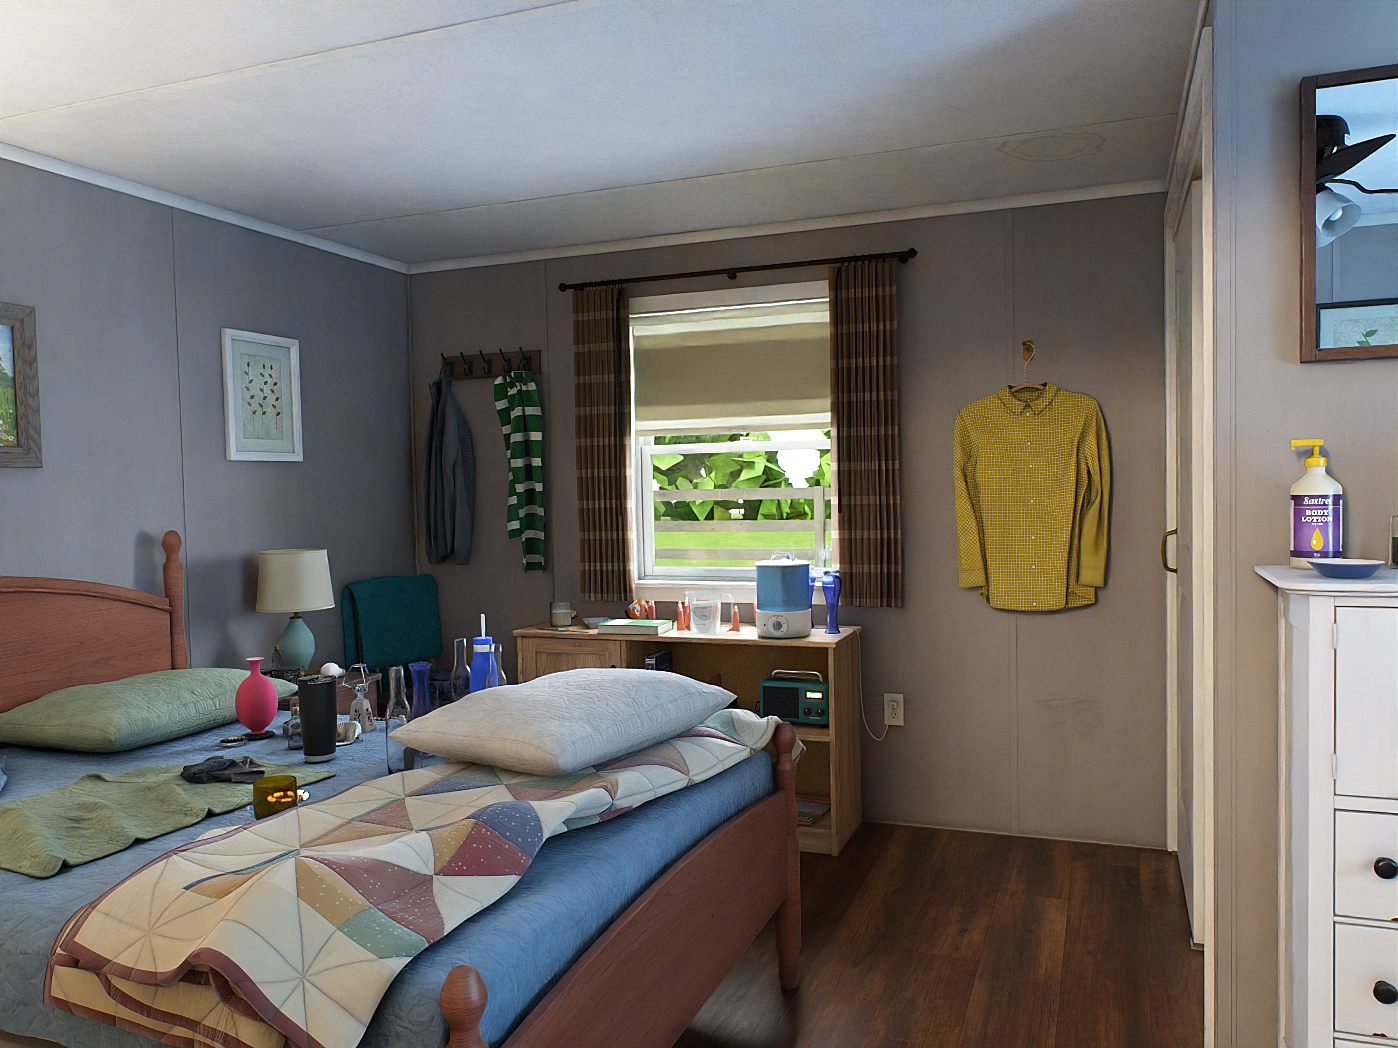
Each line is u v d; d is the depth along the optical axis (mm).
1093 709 3583
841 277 3741
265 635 3720
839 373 3750
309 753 2477
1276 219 1919
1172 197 3035
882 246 3765
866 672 3857
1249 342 1943
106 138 2827
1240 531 1963
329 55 2312
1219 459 1966
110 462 3147
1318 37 1882
